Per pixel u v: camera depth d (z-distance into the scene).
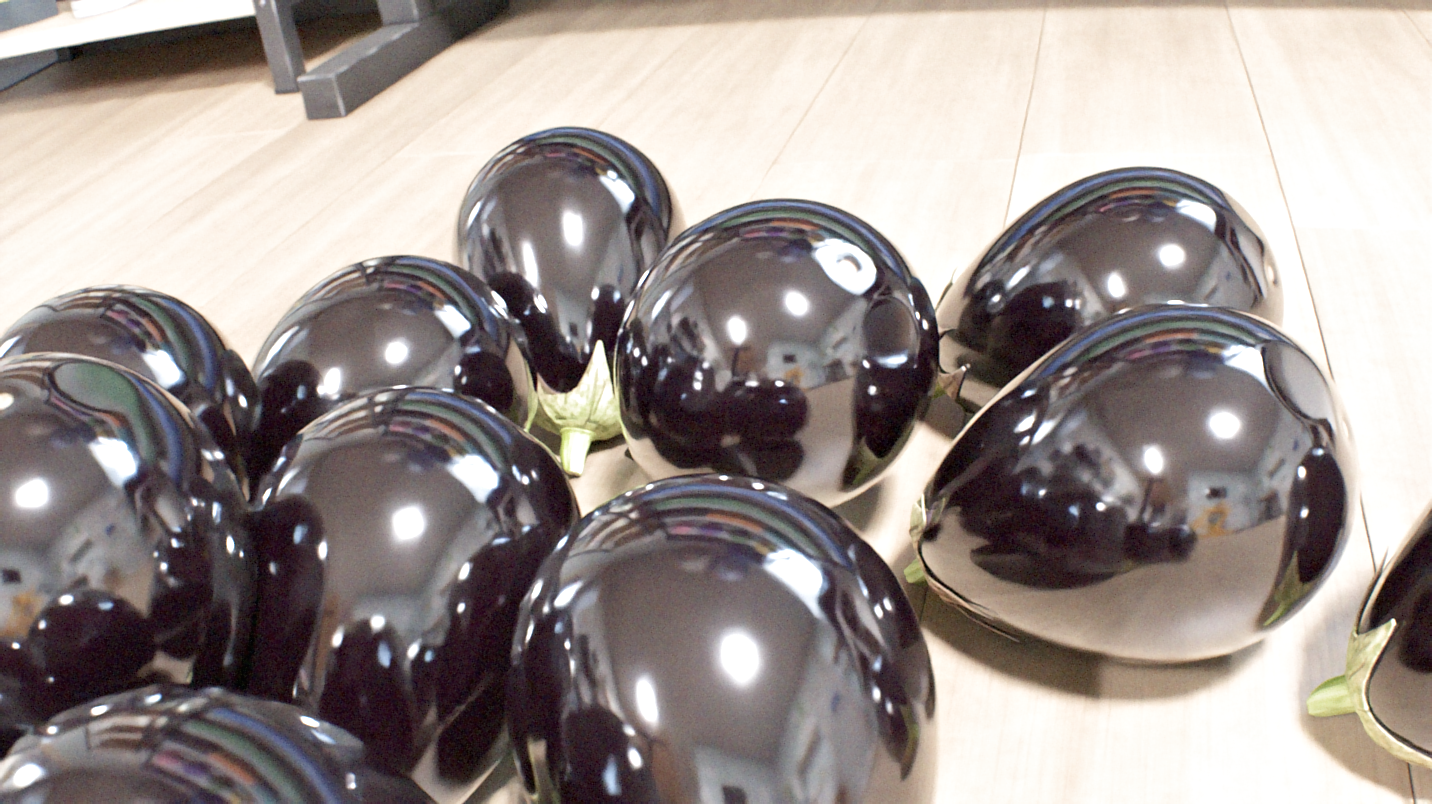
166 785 0.190
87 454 0.266
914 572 0.418
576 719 0.262
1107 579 0.320
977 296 0.449
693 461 0.386
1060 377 0.339
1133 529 0.312
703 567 0.267
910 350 0.378
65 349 0.357
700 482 0.294
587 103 0.954
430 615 0.315
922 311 0.386
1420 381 0.479
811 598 0.266
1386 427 0.456
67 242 0.874
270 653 0.315
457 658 0.318
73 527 0.258
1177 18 0.959
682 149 0.831
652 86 0.968
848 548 0.284
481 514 0.327
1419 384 0.477
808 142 0.809
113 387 0.287
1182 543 0.307
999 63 0.905
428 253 0.738
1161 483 0.308
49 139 1.172
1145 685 0.365
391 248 0.754
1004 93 0.845
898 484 0.474
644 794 0.252
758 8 1.142
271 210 0.853
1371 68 0.811
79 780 0.188
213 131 1.069
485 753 0.333
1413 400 0.468
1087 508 0.320
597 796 0.257
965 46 0.953
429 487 0.324
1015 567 0.342
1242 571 0.306
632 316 0.398
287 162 0.946
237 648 0.305
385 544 0.316
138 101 1.236
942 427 0.503
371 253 0.752
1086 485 0.320
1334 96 0.770
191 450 0.292
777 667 0.256
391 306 0.429
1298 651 0.365
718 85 0.946
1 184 1.060
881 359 0.371
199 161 0.994
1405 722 0.295
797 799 0.249
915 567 0.417
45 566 0.254
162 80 1.303
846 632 0.266
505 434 0.349
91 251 0.846
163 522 0.274
